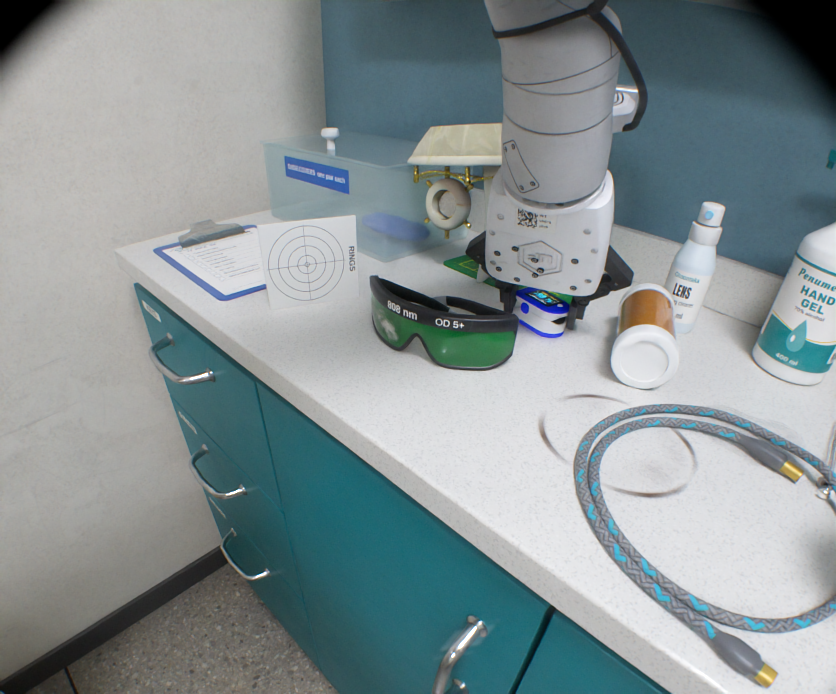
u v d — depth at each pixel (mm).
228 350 476
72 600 969
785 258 474
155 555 1091
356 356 430
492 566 321
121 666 1031
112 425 874
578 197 311
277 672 1047
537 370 417
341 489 450
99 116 629
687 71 459
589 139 274
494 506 293
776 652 215
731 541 272
